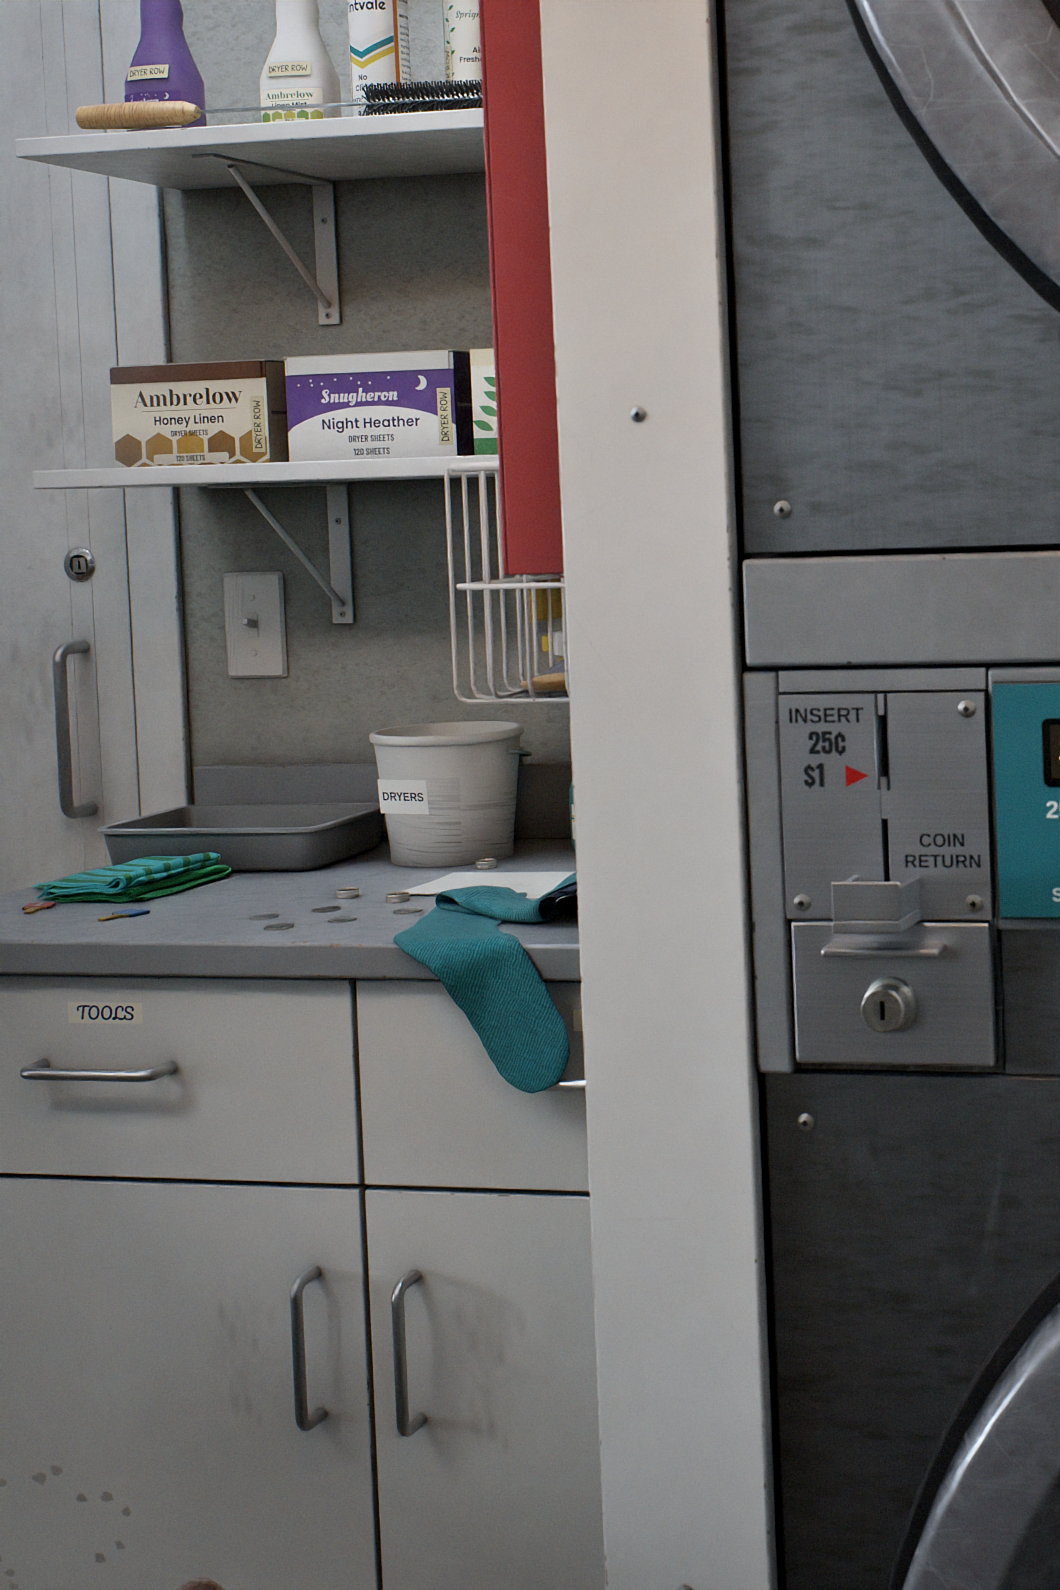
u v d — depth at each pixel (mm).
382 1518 1975
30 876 2645
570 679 1201
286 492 2559
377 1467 1975
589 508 1195
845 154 1173
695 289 1179
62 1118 2021
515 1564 1952
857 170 1172
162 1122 2002
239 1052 1984
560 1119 1927
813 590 1173
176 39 2363
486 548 1478
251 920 2059
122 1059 2007
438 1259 1955
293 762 2571
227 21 2549
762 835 1186
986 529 1166
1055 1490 1124
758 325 1186
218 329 2567
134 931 2024
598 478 1194
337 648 2554
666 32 1176
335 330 2539
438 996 1945
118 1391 2021
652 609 1191
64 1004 2016
